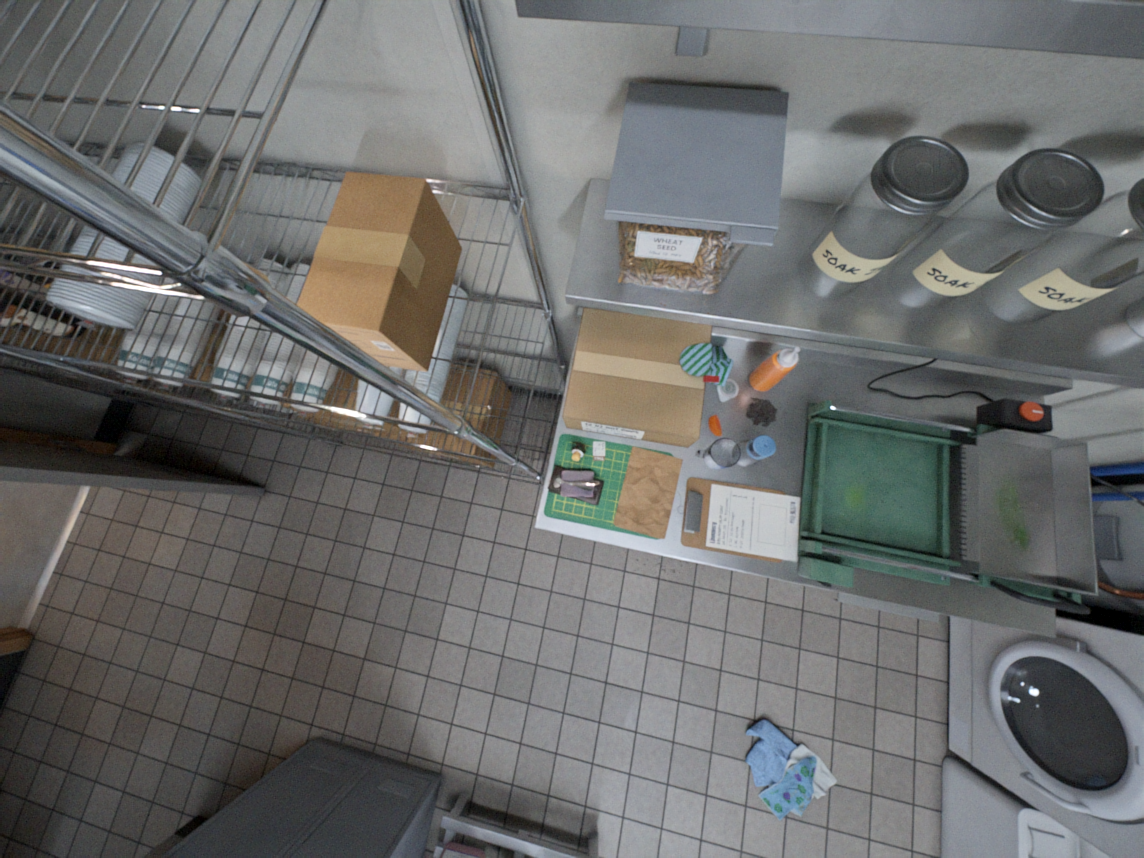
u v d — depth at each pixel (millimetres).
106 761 1750
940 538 865
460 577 1815
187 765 1722
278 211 884
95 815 1703
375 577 1844
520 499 1875
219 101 623
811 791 1503
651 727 1622
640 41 434
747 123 429
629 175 425
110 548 1976
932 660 1599
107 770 1741
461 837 1585
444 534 1865
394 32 475
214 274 207
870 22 222
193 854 1106
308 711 1735
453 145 619
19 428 1749
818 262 511
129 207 169
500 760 1636
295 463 2003
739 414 984
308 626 1817
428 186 521
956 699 1521
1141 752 970
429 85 531
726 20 235
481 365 1683
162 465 2023
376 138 634
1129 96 391
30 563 1991
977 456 854
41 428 1819
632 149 433
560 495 969
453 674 1725
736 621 1687
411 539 1872
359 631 1795
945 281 475
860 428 916
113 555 1967
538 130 564
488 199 719
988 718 1389
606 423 883
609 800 1575
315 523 1925
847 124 474
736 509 929
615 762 1604
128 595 1915
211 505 1987
